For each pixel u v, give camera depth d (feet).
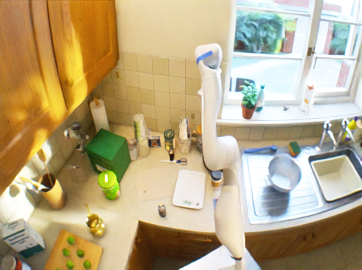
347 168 3.169
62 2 1.927
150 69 3.678
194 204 2.536
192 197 2.656
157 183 2.868
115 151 2.720
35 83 1.461
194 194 2.714
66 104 1.991
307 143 3.849
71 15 2.109
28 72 1.365
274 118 3.957
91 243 1.525
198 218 2.350
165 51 3.591
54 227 1.494
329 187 3.093
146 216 2.253
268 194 2.764
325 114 3.974
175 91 3.779
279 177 3.025
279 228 2.125
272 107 4.338
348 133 3.234
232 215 1.375
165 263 3.070
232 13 3.886
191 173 3.118
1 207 0.951
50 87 1.704
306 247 2.764
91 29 2.615
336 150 3.491
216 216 1.417
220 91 1.990
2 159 0.831
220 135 4.036
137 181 2.826
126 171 2.977
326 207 2.279
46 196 1.661
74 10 2.167
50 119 1.650
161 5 3.369
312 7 3.828
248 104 3.859
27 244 0.911
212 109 1.846
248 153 3.686
